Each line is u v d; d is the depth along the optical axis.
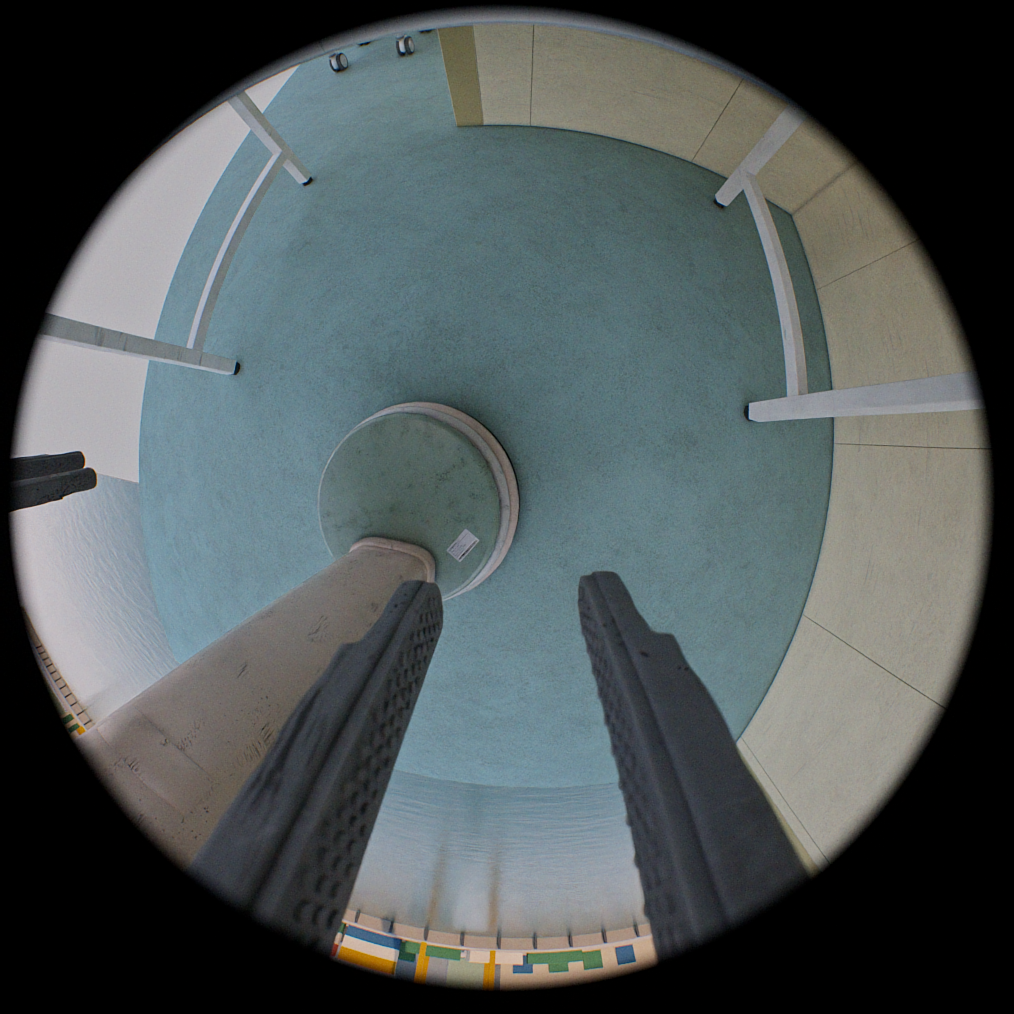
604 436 0.710
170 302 0.678
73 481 0.081
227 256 0.469
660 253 0.634
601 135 0.552
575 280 0.662
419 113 0.549
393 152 0.594
